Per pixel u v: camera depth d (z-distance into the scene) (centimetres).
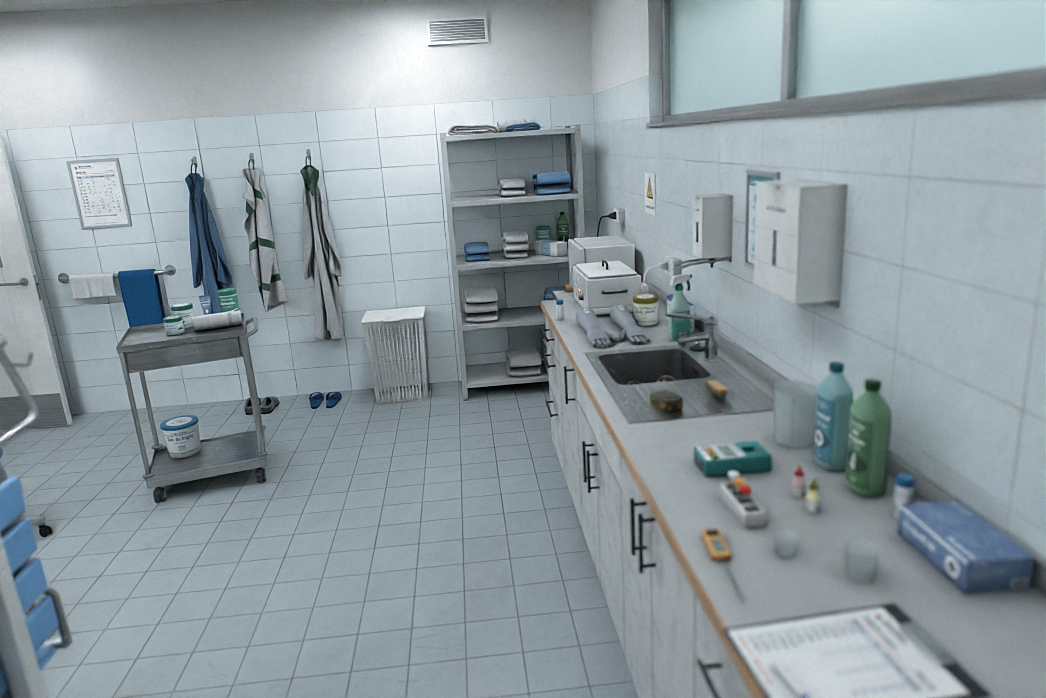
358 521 353.2
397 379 506.8
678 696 170.3
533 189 518.5
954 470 153.9
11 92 472.2
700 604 146.1
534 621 271.9
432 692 239.9
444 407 498.3
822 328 205.9
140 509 379.8
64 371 523.6
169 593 304.3
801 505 164.3
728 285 276.3
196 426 409.4
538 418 468.0
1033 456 131.6
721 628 127.5
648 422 216.6
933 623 123.7
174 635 277.2
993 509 143.1
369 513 360.2
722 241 268.2
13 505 179.7
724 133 267.4
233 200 502.4
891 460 174.2
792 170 216.1
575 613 274.9
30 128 478.9
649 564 182.3
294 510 368.1
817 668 114.7
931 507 147.3
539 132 465.1
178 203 499.7
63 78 472.7
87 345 520.1
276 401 521.6
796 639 121.4
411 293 530.8
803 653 118.1
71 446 471.7
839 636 121.4
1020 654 115.4
